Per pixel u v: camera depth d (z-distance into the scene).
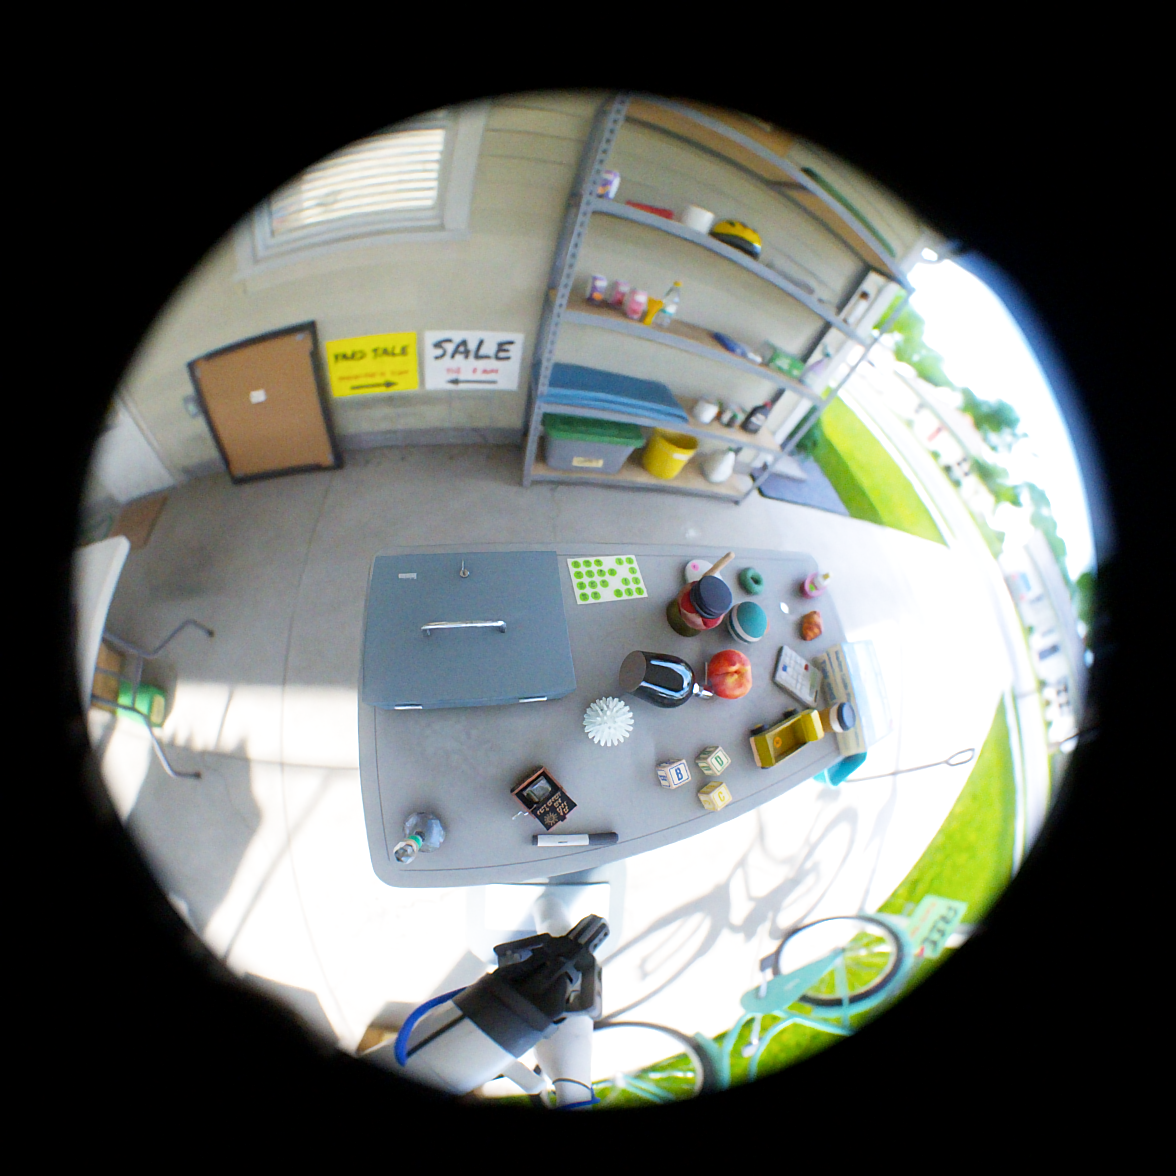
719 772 0.487
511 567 0.504
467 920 0.592
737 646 0.658
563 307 0.844
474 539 1.461
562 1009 0.118
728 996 0.708
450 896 0.805
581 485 1.778
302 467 1.342
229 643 0.922
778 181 0.420
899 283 0.591
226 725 0.785
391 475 1.508
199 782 0.622
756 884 1.027
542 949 0.182
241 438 1.044
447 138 0.308
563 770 0.474
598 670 0.562
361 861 0.771
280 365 0.873
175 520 0.991
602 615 0.611
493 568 0.496
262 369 0.838
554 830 0.427
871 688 0.602
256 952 0.358
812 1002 0.414
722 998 0.702
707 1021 0.623
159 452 0.802
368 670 0.381
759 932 0.903
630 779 0.490
